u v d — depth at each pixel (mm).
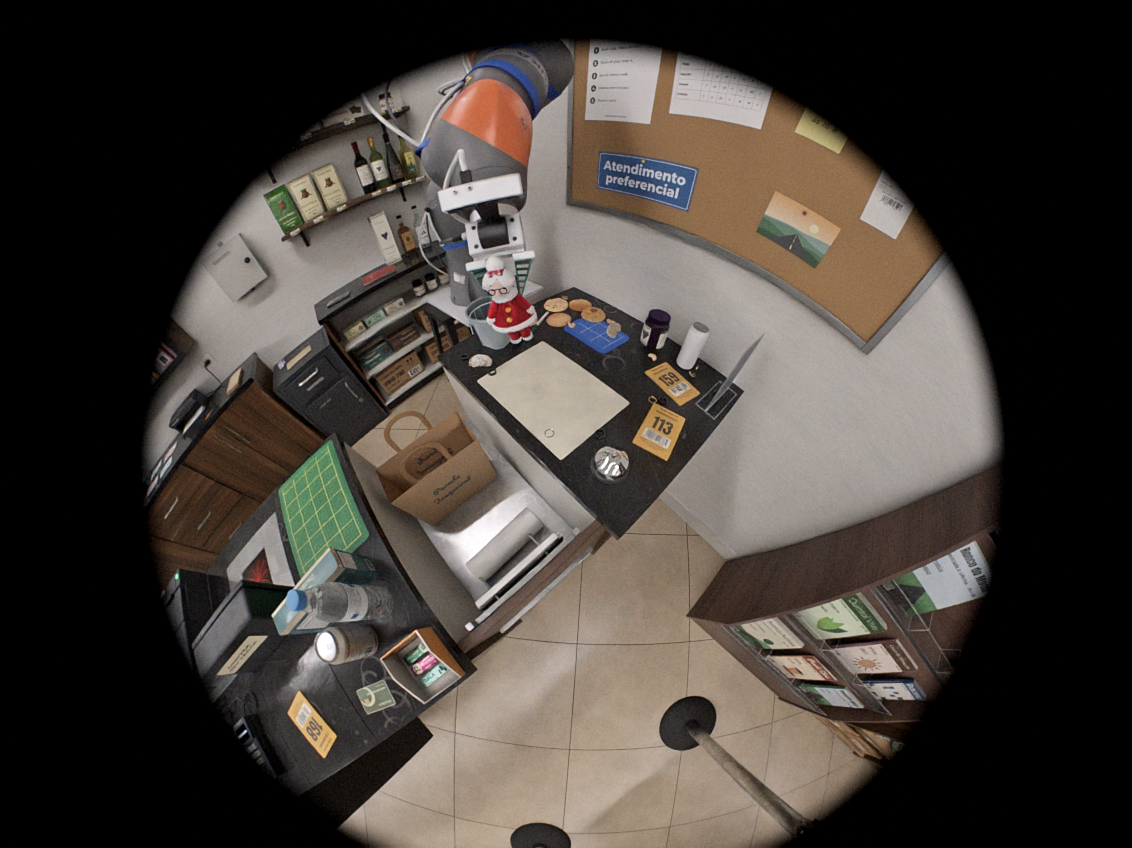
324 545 450
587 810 724
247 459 939
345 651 286
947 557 241
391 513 633
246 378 758
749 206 332
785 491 771
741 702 979
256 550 420
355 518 484
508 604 461
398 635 392
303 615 299
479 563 688
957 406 215
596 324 775
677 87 199
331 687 320
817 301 368
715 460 973
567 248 775
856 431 461
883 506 471
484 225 235
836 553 573
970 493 208
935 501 301
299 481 514
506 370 674
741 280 478
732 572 1157
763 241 368
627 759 872
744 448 820
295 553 433
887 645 394
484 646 570
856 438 469
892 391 336
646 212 497
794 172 220
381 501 621
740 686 1022
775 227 328
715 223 411
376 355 1398
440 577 626
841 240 250
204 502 754
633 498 530
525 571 537
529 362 689
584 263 781
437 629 406
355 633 329
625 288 749
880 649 417
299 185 477
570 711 999
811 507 708
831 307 351
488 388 645
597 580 1300
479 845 564
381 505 602
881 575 364
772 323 493
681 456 576
